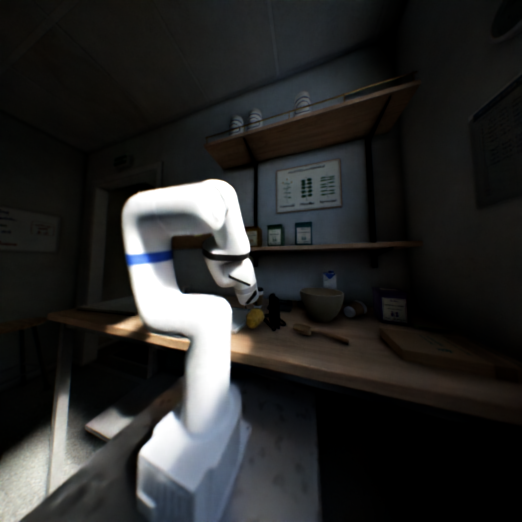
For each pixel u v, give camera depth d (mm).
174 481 169
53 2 698
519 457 359
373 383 281
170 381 1015
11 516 591
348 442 668
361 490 527
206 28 777
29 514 185
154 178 1428
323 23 762
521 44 343
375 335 450
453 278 508
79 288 1547
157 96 1093
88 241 1531
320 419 766
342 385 297
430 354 319
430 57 579
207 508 175
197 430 209
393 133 774
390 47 803
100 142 1508
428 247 606
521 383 270
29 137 1309
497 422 253
